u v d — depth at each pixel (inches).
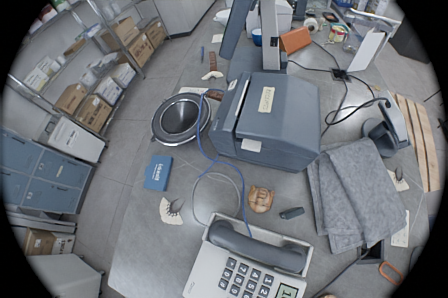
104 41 67.02
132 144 63.10
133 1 71.96
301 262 7.11
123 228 12.48
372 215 8.35
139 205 13.31
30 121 39.87
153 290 9.64
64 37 45.58
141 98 76.77
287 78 9.62
